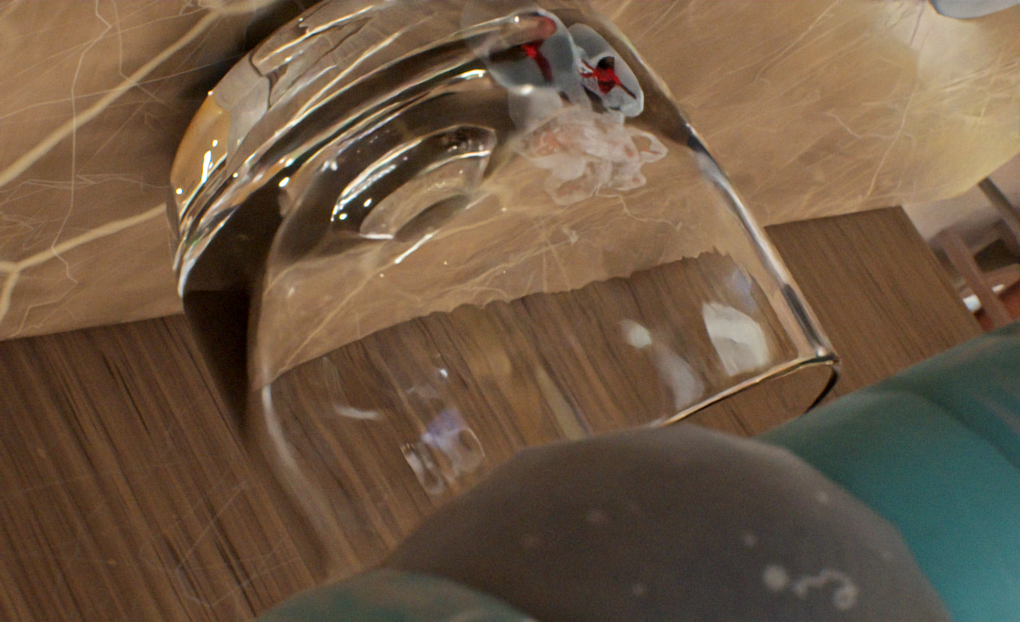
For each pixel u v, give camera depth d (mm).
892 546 60
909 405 67
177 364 388
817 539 58
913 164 615
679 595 55
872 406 67
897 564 60
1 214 308
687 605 55
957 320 650
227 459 382
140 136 310
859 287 614
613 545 57
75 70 280
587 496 59
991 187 3066
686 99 438
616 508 58
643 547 57
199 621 354
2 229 313
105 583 344
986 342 73
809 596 57
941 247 5458
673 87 426
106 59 282
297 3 298
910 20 475
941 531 62
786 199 569
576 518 58
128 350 381
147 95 299
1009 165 4935
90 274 348
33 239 323
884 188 624
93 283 353
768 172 531
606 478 60
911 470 64
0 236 315
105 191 321
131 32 279
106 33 275
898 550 61
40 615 331
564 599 56
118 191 324
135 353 382
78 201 319
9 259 325
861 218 645
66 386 365
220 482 378
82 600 339
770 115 484
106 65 284
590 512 58
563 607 56
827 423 67
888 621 58
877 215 655
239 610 362
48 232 324
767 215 574
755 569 57
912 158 607
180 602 354
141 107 301
